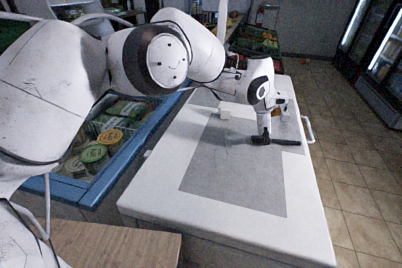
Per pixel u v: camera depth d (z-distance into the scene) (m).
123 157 0.774
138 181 0.660
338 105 2.925
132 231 0.560
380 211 1.555
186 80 1.393
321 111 2.771
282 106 0.743
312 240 0.523
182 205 0.594
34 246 0.218
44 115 0.220
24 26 2.570
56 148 0.243
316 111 2.767
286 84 1.338
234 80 0.611
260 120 0.720
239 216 0.571
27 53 0.213
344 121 2.581
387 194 1.685
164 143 0.818
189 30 0.353
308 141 0.894
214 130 0.899
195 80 0.469
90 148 0.976
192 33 0.358
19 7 2.595
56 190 0.646
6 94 0.203
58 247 0.521
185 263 0.735
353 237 1.387
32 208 0.770
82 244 0.529
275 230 0.541
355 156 2.053
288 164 0.742
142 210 0.582
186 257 0.695
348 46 4.067
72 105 0.241
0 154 0.201
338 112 2.762
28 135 0.213
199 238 0.588
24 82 0.208
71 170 1.002
